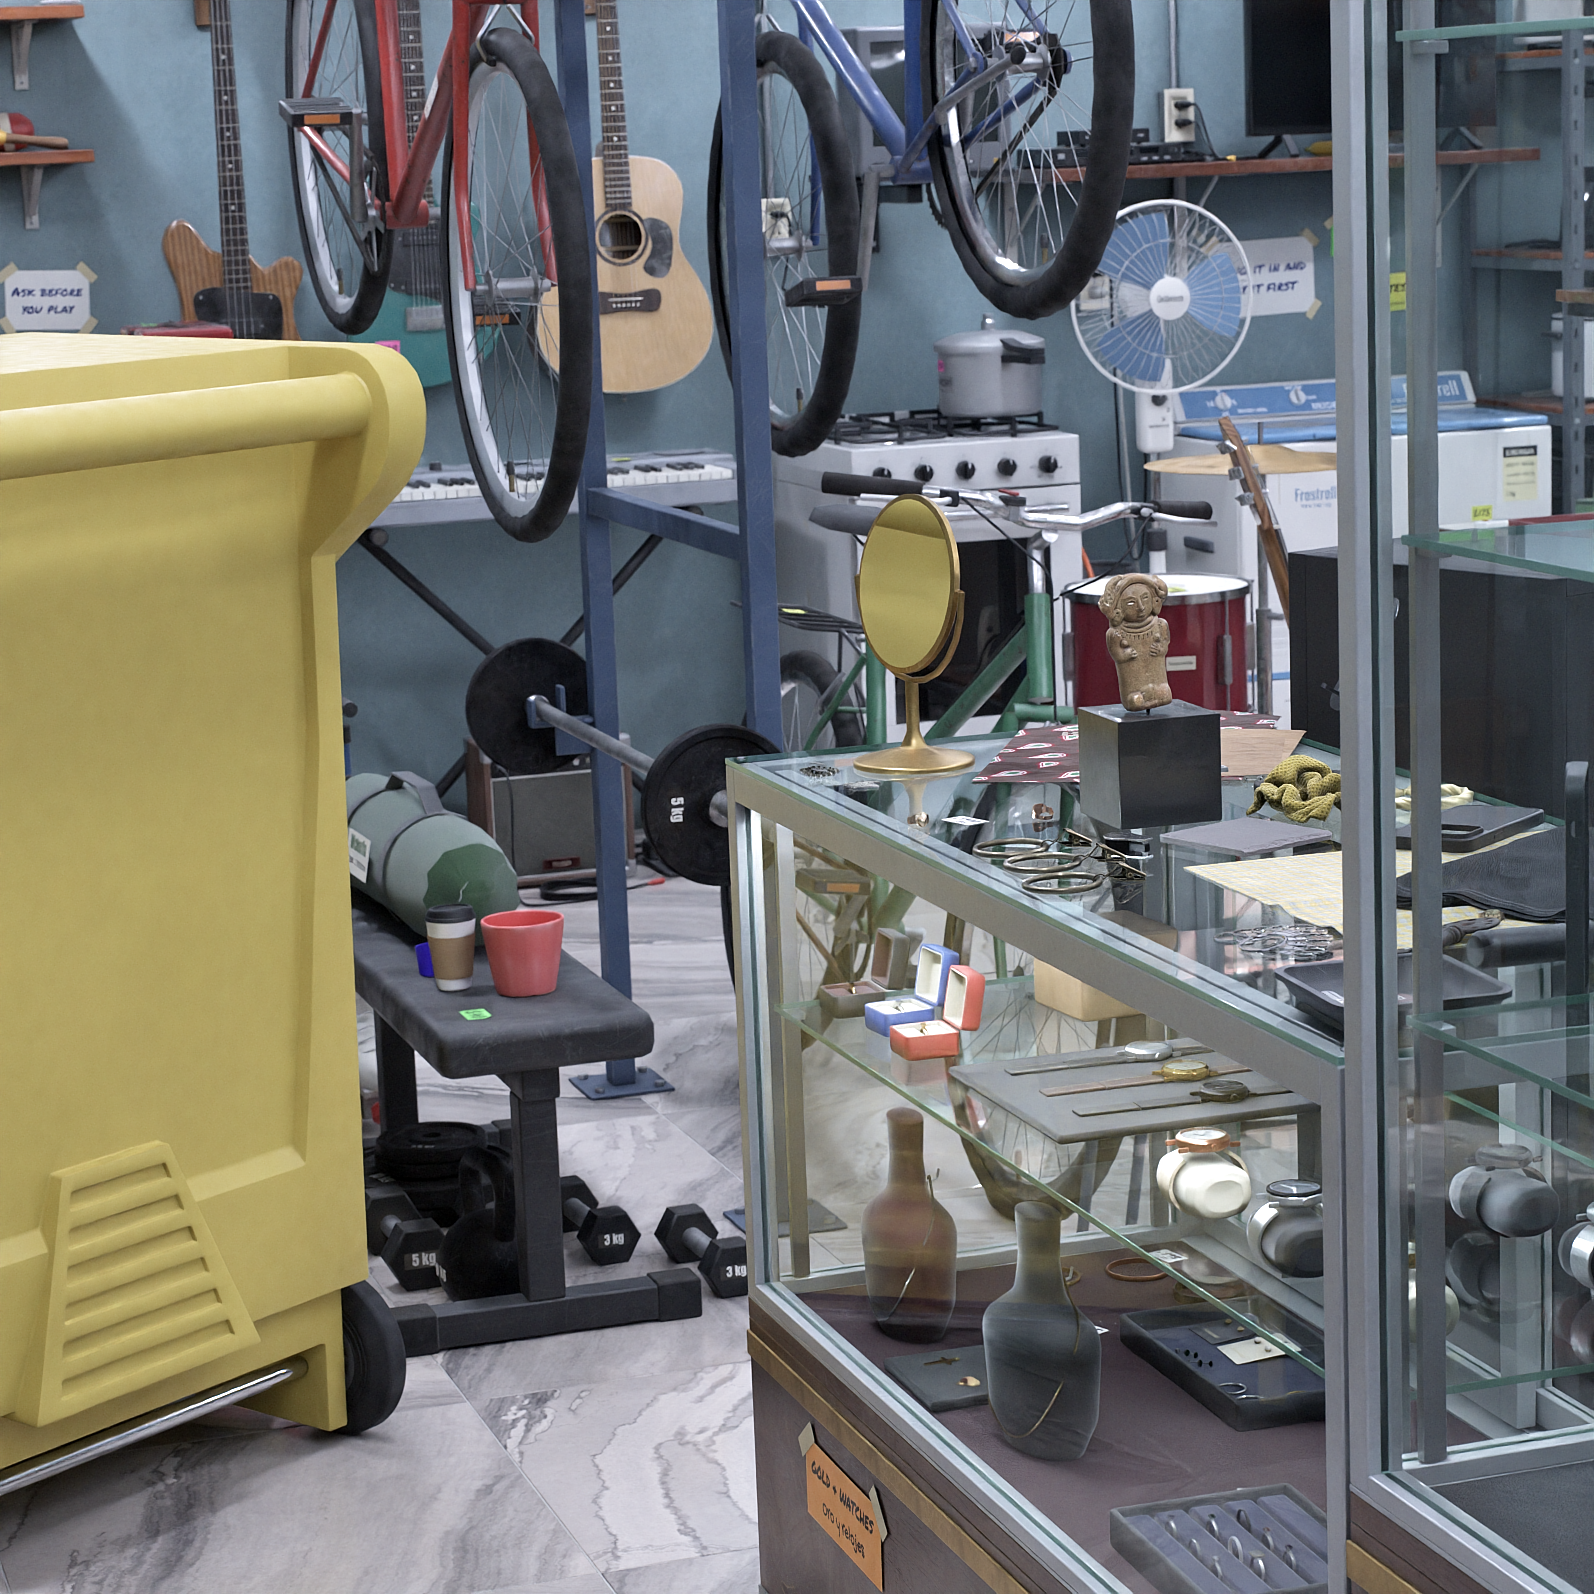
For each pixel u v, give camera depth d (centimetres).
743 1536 412.6
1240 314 856.0
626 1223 512.7
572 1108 595.7
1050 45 494.4
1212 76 844.9
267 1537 417.8
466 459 804.4
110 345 425.4
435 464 775.3
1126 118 465.4
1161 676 306.1
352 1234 438.9
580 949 710.8
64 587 397.1
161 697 409.6
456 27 487.0
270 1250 428.3
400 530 802.3
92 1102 407.3
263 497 418.9
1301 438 808.3
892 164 533.4
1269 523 539.9
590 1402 457.9
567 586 815.9
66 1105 404.4
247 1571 408.1
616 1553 409.1
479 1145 540.0
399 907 514.7
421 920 507.5
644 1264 512.6
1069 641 635.4
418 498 755.5
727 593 827.7
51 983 401.0
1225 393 838.4
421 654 807.9
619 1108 594.5
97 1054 407.2
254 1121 427.2
